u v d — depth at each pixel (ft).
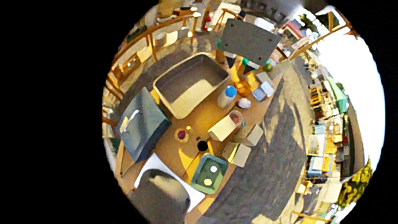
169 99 0.812
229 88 0.890
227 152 0.879
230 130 0.737
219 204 2.710
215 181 0.864
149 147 0.483
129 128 0.288
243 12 2.966
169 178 0.530
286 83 8.739
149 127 0.455
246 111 1.376
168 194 0.339
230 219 2.476
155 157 0.550
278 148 5.547
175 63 3.247
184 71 0.970
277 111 6.361
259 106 1.548
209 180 0.825
